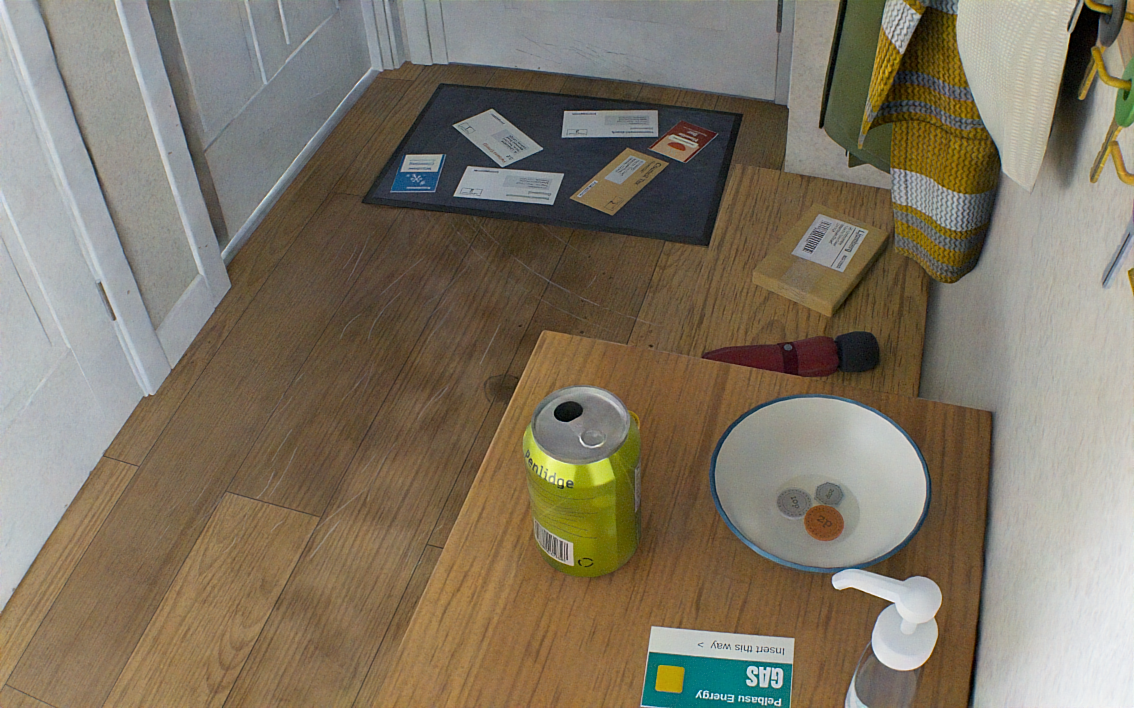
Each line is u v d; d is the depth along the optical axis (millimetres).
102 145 1722
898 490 676
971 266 991
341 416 1929
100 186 1740
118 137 1760
